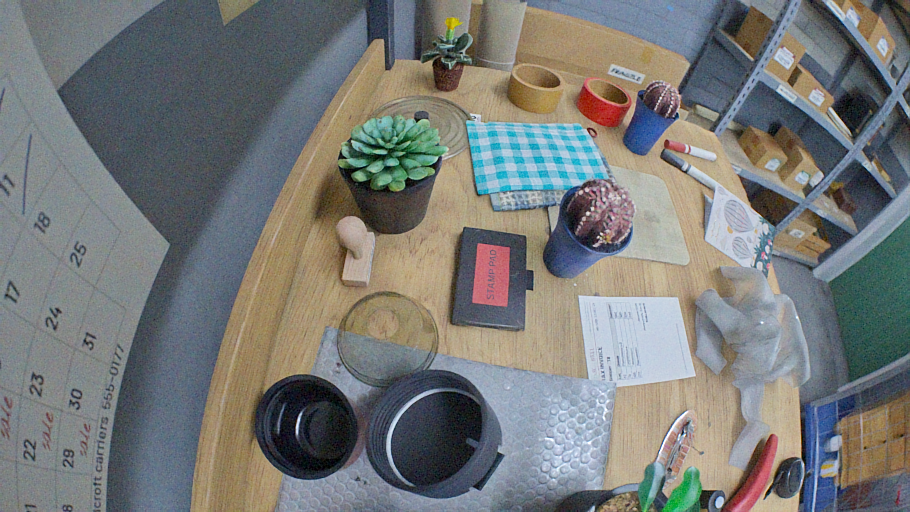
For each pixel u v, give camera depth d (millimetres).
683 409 314
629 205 271
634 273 394
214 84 194
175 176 181
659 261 404
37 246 73
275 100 292
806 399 1172
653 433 301
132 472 130
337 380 308
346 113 424
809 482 797
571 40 1080
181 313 206
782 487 238
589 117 538
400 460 253
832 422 935
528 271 365
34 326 70
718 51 997
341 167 321
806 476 238
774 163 1109
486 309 340
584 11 1043
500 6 731
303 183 341
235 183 260
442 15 771
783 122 1152
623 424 305
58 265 88
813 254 1544
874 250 1113
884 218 906
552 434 299
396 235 391
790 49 633
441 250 386
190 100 174
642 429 303
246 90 238
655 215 441
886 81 396
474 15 1047
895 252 888
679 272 402
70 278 98
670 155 500
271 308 306
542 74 539
